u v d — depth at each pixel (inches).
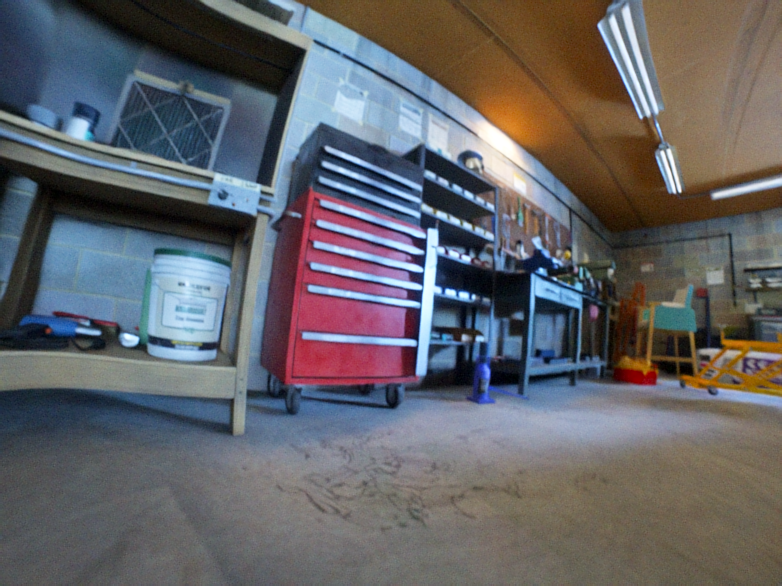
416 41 79.36
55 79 34.89
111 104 38.51
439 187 79.60
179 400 44.43
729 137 89.81
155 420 33.87
